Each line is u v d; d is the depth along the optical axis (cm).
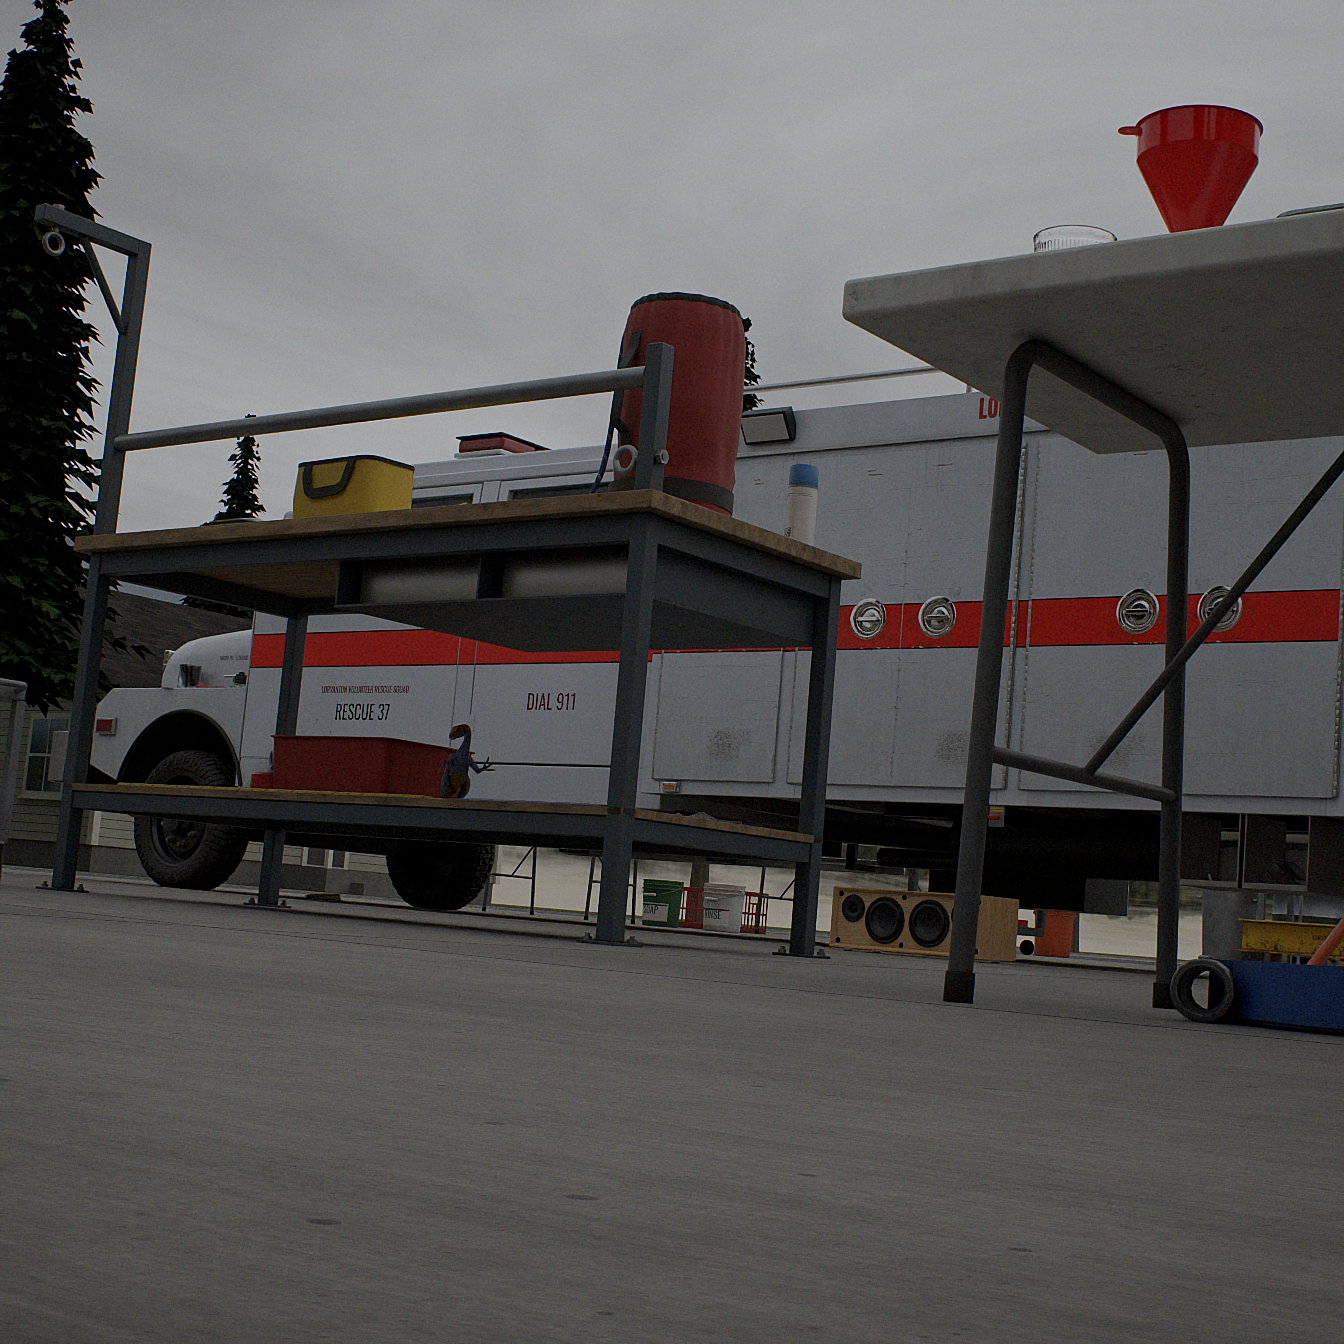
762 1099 69.0
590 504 388.1
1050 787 683.9
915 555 730.8
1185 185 199.7
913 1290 33.8
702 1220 39.9
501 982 152.7
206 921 278.8
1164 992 234.6
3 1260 29.7
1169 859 236.0
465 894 1123.9
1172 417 237.2
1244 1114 79.2
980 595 711.9
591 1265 33.8
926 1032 128.1
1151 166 201.9
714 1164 49.3
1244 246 183.6
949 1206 45.0
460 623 446.8
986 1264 37.2
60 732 1048.1
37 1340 24.8
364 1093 59.5
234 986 113.5
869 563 742.3
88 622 484.6
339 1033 83.6
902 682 726.0
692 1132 56.4
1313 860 631.3
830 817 896.0
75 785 478.0
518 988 144.3
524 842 476.3
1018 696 698.2
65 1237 32.0
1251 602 650.2
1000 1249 39.2
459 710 887.4
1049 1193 48.8
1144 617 673.2
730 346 408.6
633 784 378.5
